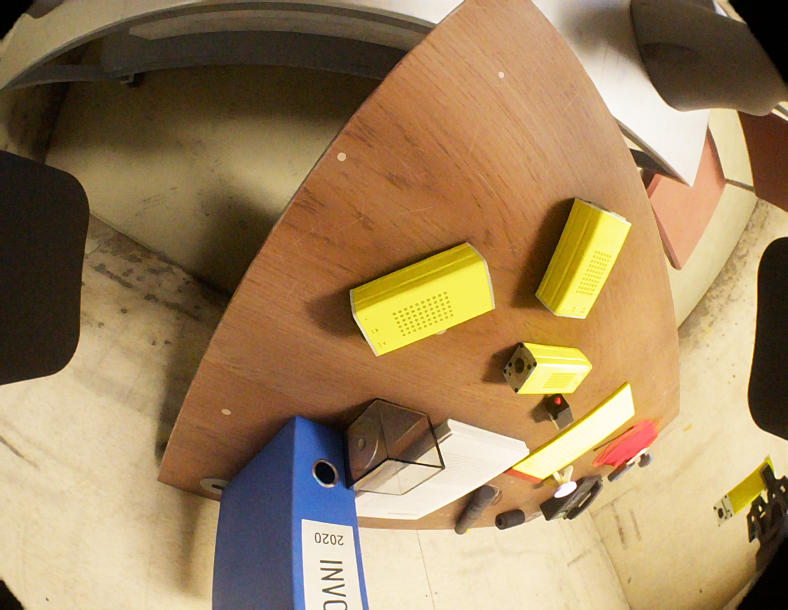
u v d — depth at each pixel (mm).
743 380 1016
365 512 473
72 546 199
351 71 522
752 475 114
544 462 526
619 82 247
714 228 1165
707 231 1170
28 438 253
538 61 148
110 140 610
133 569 261
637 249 255
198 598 300
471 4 123
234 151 744
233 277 974
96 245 671
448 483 441
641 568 1007
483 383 331
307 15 361
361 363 282
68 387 393
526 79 156
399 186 194
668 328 359
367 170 185
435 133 176
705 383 1313
